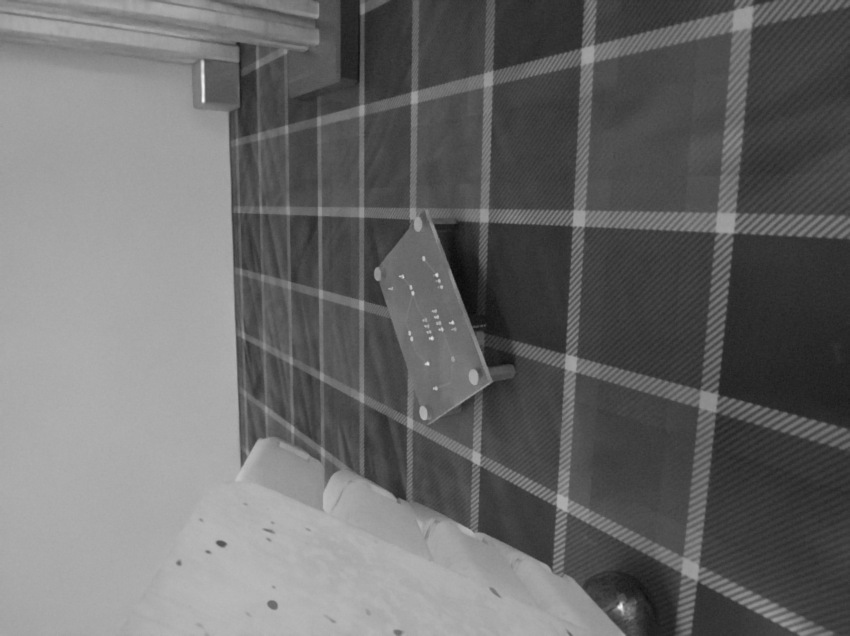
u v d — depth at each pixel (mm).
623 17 173
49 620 441
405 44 263
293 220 376
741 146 149
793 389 144
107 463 448
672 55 162
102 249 425
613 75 178
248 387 474
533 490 220
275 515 65
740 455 156
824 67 132
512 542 232
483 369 214
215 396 485
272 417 436
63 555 440
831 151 133
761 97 144
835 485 137
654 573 180
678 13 159
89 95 407
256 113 413
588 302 193
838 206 132
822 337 137
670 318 169
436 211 254
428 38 249
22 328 406
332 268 338
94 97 408
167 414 467
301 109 354
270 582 54
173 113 437
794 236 141
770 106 142
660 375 173
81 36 374
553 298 205
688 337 165
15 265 398
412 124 263
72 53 397
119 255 432
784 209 142
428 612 62
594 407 194
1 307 397
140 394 454
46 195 402
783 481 147
